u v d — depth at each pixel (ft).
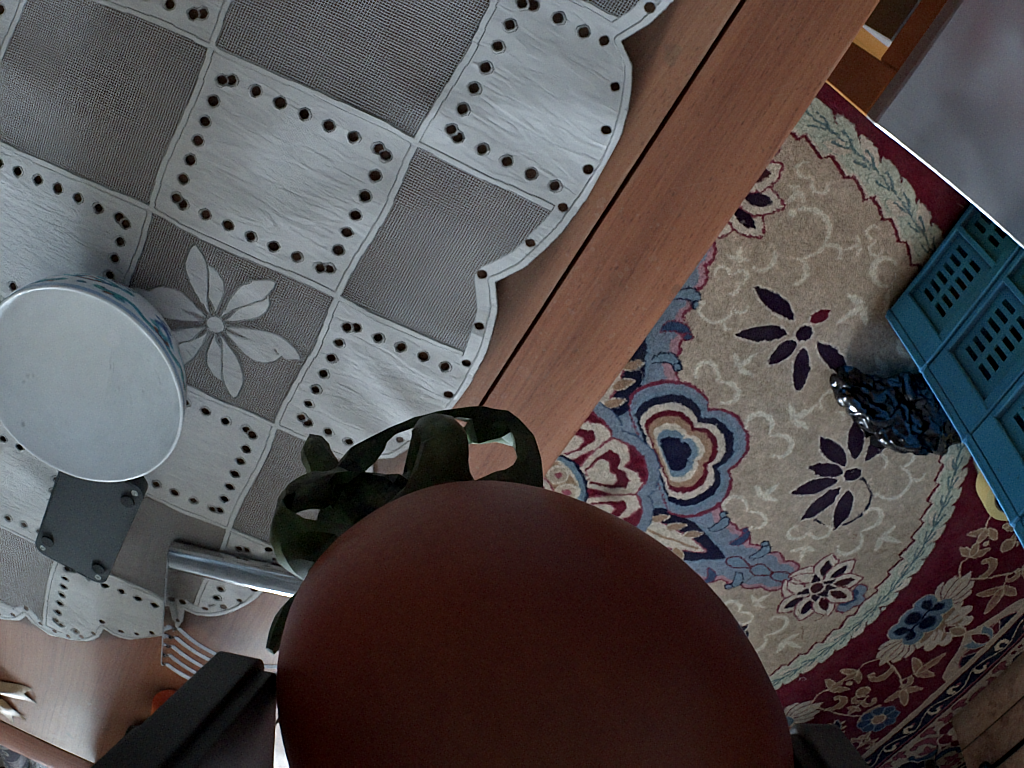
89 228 1.422
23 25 1.217
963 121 1.541
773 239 3.233
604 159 1.362
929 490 3.921
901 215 3.161
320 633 0.294
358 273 1.486
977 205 1.639
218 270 1.482
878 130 2.979
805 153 3.041
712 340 3.478
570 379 1.599
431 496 0.332
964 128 1.549
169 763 0.233
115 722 2.266
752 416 3.681
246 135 1.336
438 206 1.407
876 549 4.129
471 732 0.248
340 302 1.502
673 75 1.296
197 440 1.674
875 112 1.566
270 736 0.327
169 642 2.038
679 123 1.336
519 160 1.367
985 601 4.389
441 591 0.279
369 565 0.302
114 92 1.300
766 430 3.721
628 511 3.972
